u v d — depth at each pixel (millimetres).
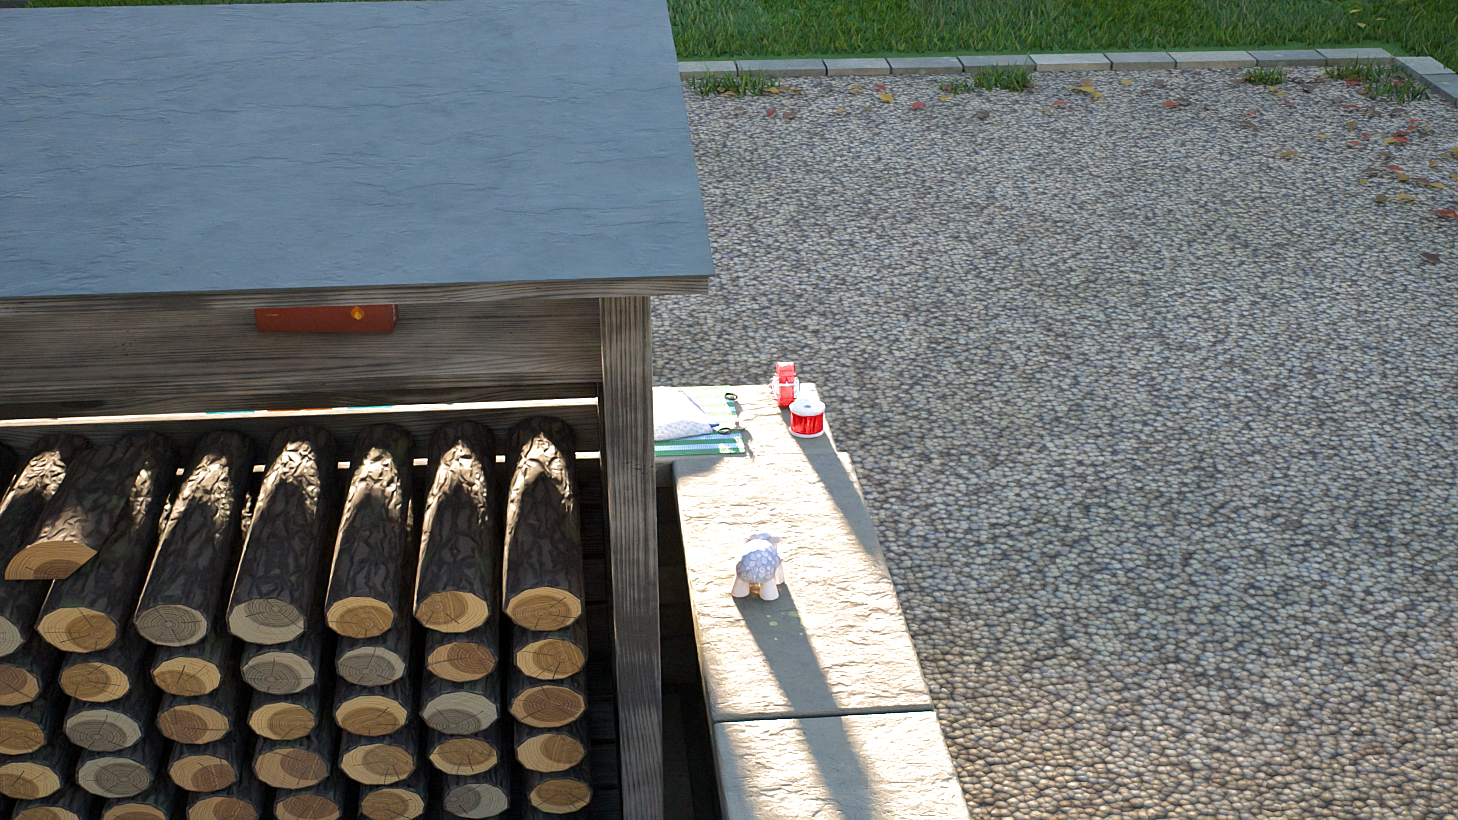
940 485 3407
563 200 1838
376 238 1771
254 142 1919
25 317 2137
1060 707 2792
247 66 2060
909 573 3132
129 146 1907
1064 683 2848
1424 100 5569
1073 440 3571
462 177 1870
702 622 2287
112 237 1762
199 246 1753
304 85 2026
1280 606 3047
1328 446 3556
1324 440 3578
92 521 2178
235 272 1717
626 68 2078
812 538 2470
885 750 2059
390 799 2364
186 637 2161
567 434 2535
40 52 2077
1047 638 2958
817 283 4260
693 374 3822
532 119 1974
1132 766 2665
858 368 3854
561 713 2297
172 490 2544
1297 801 2596
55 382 1985
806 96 5556
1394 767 2666
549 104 2003
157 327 2114
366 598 2148
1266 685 2846
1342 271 4349
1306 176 4946
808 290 4223
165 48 2092
